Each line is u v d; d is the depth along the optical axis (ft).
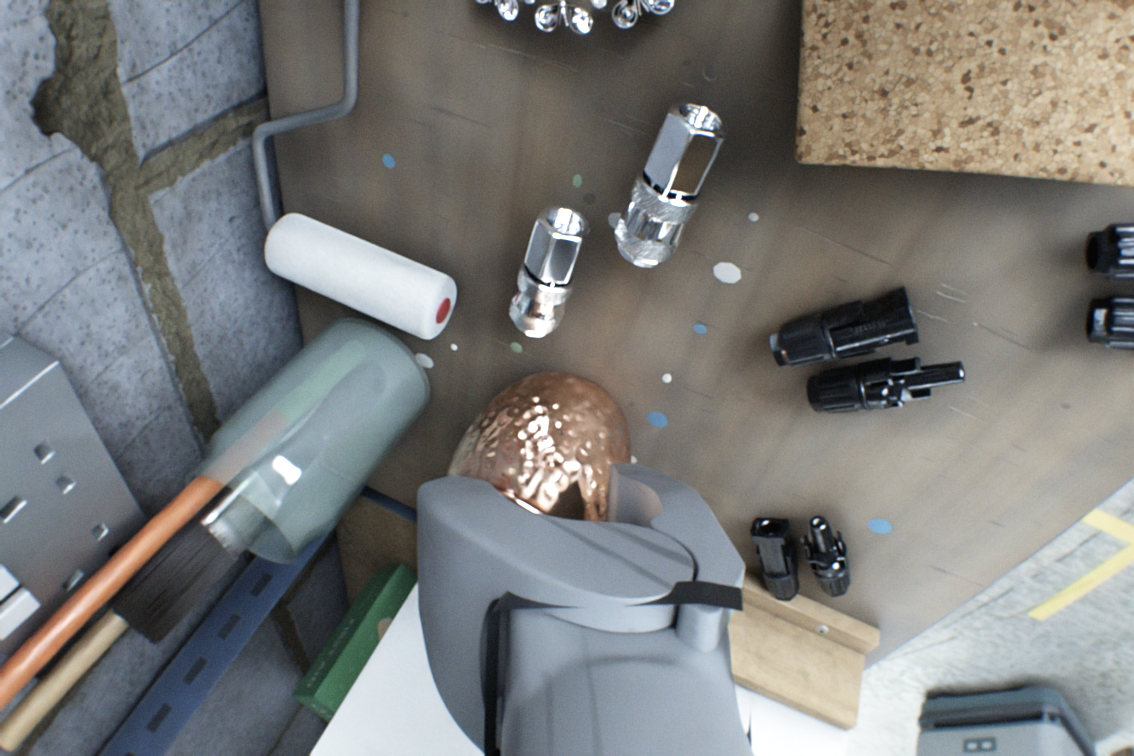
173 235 0.966
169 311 1.023
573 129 0.835
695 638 0.531
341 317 1.291
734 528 1.235
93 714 1.197
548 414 1.006
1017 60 0.515
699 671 0.515
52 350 0.829
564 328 1.071
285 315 1.350
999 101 0.542
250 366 1.304
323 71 0.924
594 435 1.012
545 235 0.864
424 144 0.942
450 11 0.792
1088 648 5.076
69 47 0.674
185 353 1.101
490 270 1.052
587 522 0.667
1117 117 0.504
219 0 0.852
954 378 0.786
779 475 1.095
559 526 0.655
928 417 0.902
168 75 0.830
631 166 0.837
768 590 1.283
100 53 0.717
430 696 1.130
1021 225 0.686
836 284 0.830
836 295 0.840
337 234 1.075
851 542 1.132
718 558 0.610
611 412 1.077
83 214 0.794
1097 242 0.618
